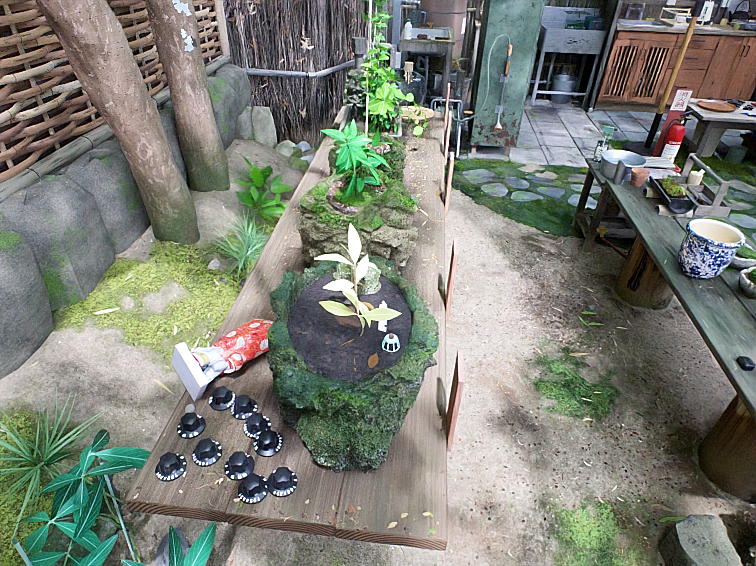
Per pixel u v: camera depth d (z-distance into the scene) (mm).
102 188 1960
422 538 886
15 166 1686
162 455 970
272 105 3795
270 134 3499
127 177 2052
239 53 3392
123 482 1489
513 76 3782
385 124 2200
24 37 1673
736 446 1619
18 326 1532
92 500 1126
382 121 2186
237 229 2456
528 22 3554
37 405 1495
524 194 3590
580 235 3131
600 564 1513
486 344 2292
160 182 1950
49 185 1698
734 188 3776
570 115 5159
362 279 1085
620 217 3028
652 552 1544
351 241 938
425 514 919
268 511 917
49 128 1827
